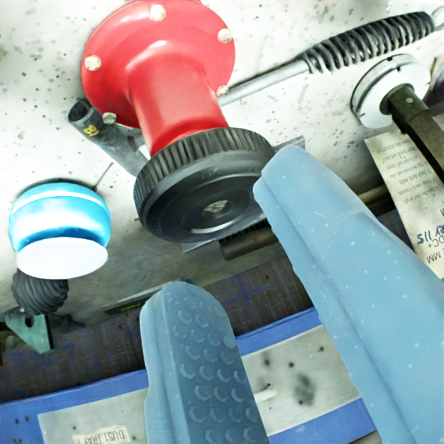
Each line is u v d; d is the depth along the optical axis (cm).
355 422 28.9
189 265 51.5
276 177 5.2
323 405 29.9
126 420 31.3
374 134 36.2
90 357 80.2
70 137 22.2
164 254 44.9
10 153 21.0
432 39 24.6
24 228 22.3
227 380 5.9
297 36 21.1
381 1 19.8
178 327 6.2
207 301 7.5
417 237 33.9
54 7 13.9
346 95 28.5
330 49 21.5
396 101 26.6
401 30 19.9
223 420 5.2
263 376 32.0
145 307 6.9
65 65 17.3
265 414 30.3
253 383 31.8
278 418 30.0
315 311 34.5
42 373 79.3
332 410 29.7
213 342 6.5
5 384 78.5
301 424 29.7
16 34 14.2
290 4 18.6
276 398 30.9
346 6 19.7
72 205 23.4
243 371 6.5
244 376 6.3
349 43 20.6
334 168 40.2
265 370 32.2
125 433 30.6
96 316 58.7
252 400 6.0
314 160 5.2
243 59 21.6
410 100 25.8
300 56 21.7
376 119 30.3
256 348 33.6
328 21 20.6
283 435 29.4
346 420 29.2
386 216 87.0
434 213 34.4
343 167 40.8
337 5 19.5
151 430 5.1
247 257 57.6
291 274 83.8
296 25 20.2
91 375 78.1
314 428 29.3
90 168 25.8
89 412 31.9
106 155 25.2
